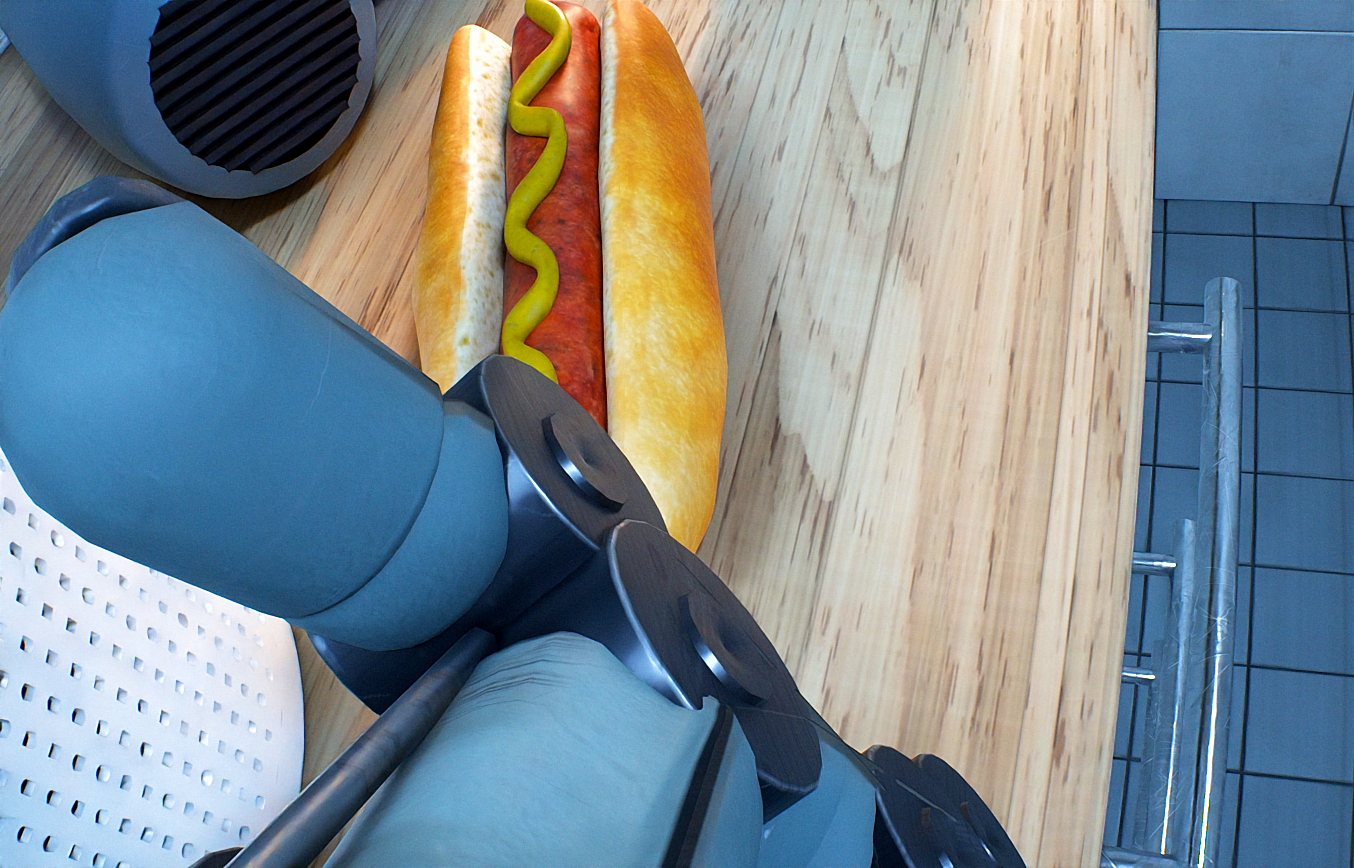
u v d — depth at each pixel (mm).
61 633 173
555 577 59
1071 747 192
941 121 274
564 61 255
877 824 65
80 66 279
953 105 276
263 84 294
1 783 158
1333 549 1021
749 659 62
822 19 306
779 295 261
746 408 248
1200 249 1230
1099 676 197
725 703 56
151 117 279
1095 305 235
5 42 458
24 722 162
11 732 159
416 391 54
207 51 280
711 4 323
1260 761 948
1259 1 1011
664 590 60
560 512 58
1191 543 472
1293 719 956
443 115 257
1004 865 79
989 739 197
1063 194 252
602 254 233
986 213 256
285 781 223
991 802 191
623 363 208
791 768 58
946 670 206
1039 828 187
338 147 340
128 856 181
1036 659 202
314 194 331
